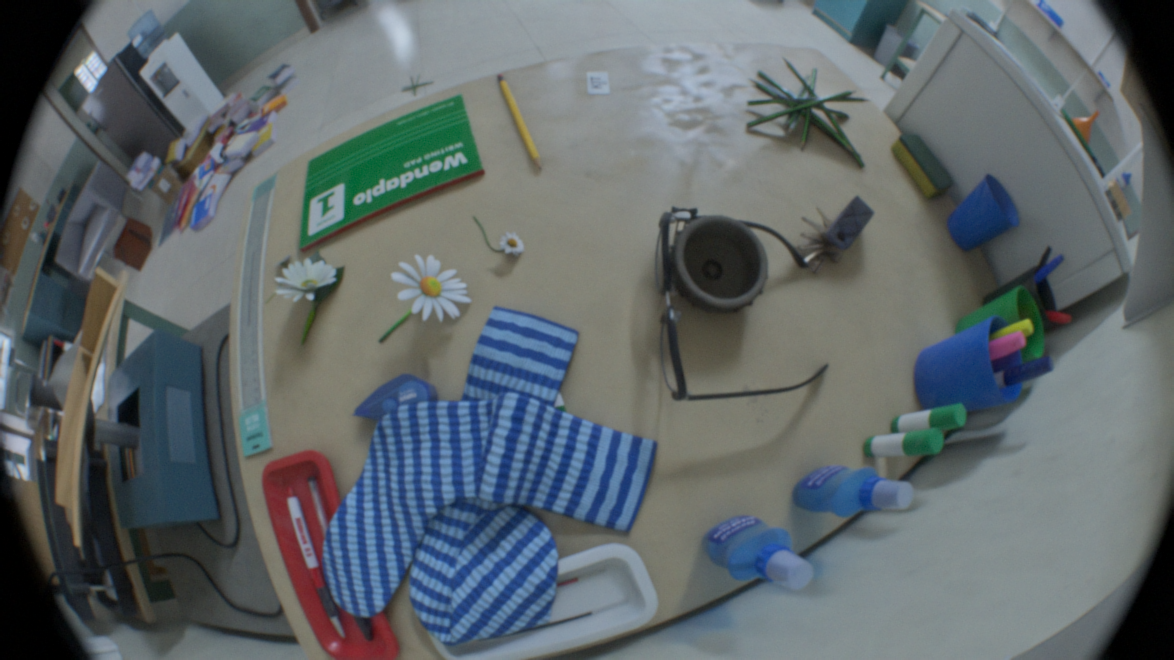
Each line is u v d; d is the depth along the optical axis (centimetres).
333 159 33.0
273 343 27.0
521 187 32.0
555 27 159.5
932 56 26.6
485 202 31.5
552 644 19.3
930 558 13.3
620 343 27.7
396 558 21.3
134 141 98.3
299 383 26.0
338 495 22.4
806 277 29.9
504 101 36.1
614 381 26.8
